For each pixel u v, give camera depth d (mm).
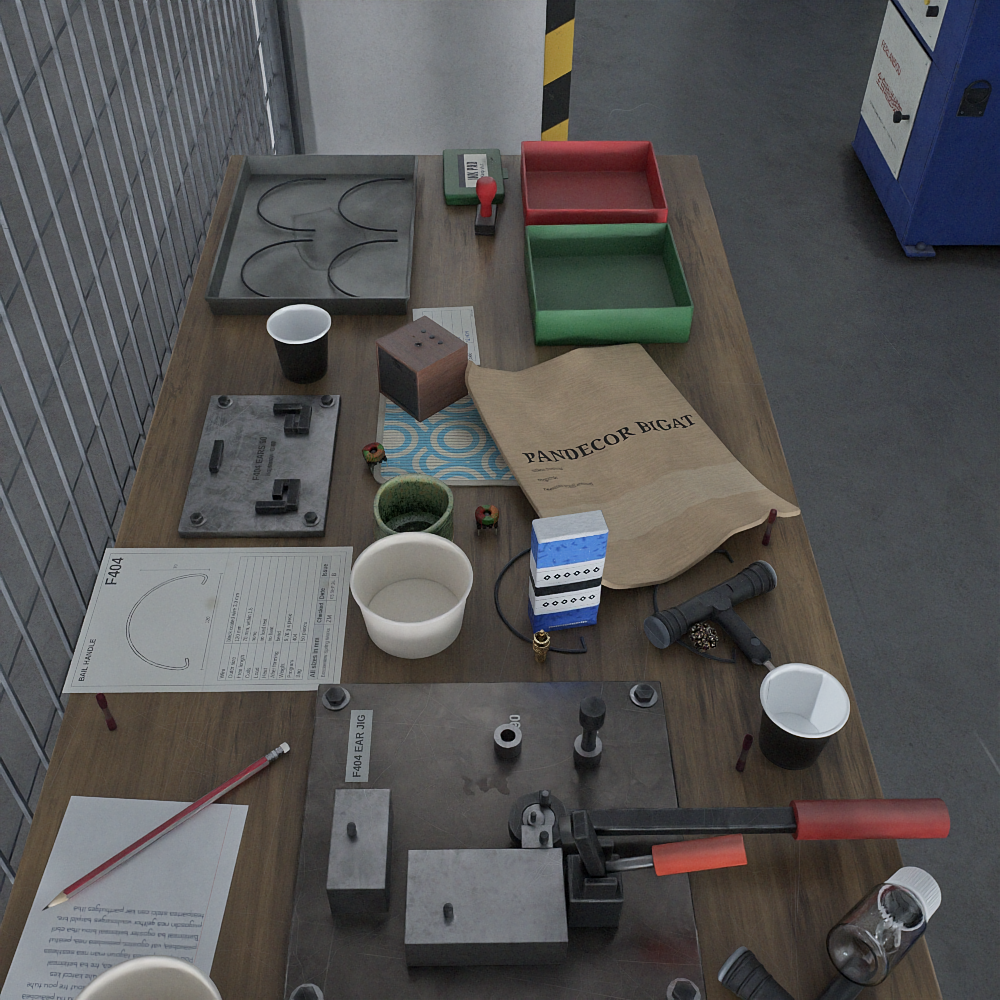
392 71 2188
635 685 851
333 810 737
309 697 854
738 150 3093
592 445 1044
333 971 697
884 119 2819
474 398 1056
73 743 824
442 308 1207
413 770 797
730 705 853
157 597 921
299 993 681
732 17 3727
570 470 1017
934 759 1742
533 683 851
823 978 709
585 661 881
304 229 1303
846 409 2326
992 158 2562
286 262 1264
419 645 866
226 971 708
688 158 1443
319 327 1120
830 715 811
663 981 695
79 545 2037
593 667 877
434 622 847
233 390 1108
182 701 851
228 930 727
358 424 1075
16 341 874
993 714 1801
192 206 2858
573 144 1382
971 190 2619
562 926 684
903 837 743
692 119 3218
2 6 3728
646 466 1019
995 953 1529
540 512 963
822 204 2897
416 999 686
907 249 2713
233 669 871
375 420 1079
